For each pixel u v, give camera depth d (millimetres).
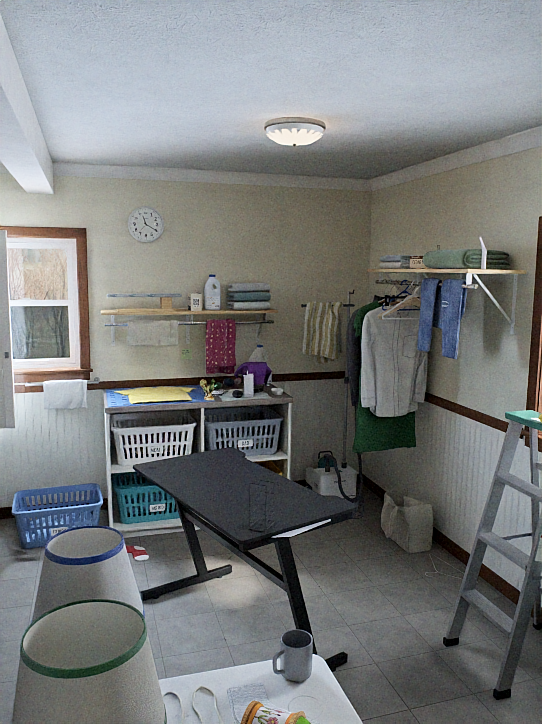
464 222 3482
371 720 2300
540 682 2513
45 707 846
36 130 2698
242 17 1633
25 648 944
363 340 3665
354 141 3207
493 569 3314
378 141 3197
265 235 4417
